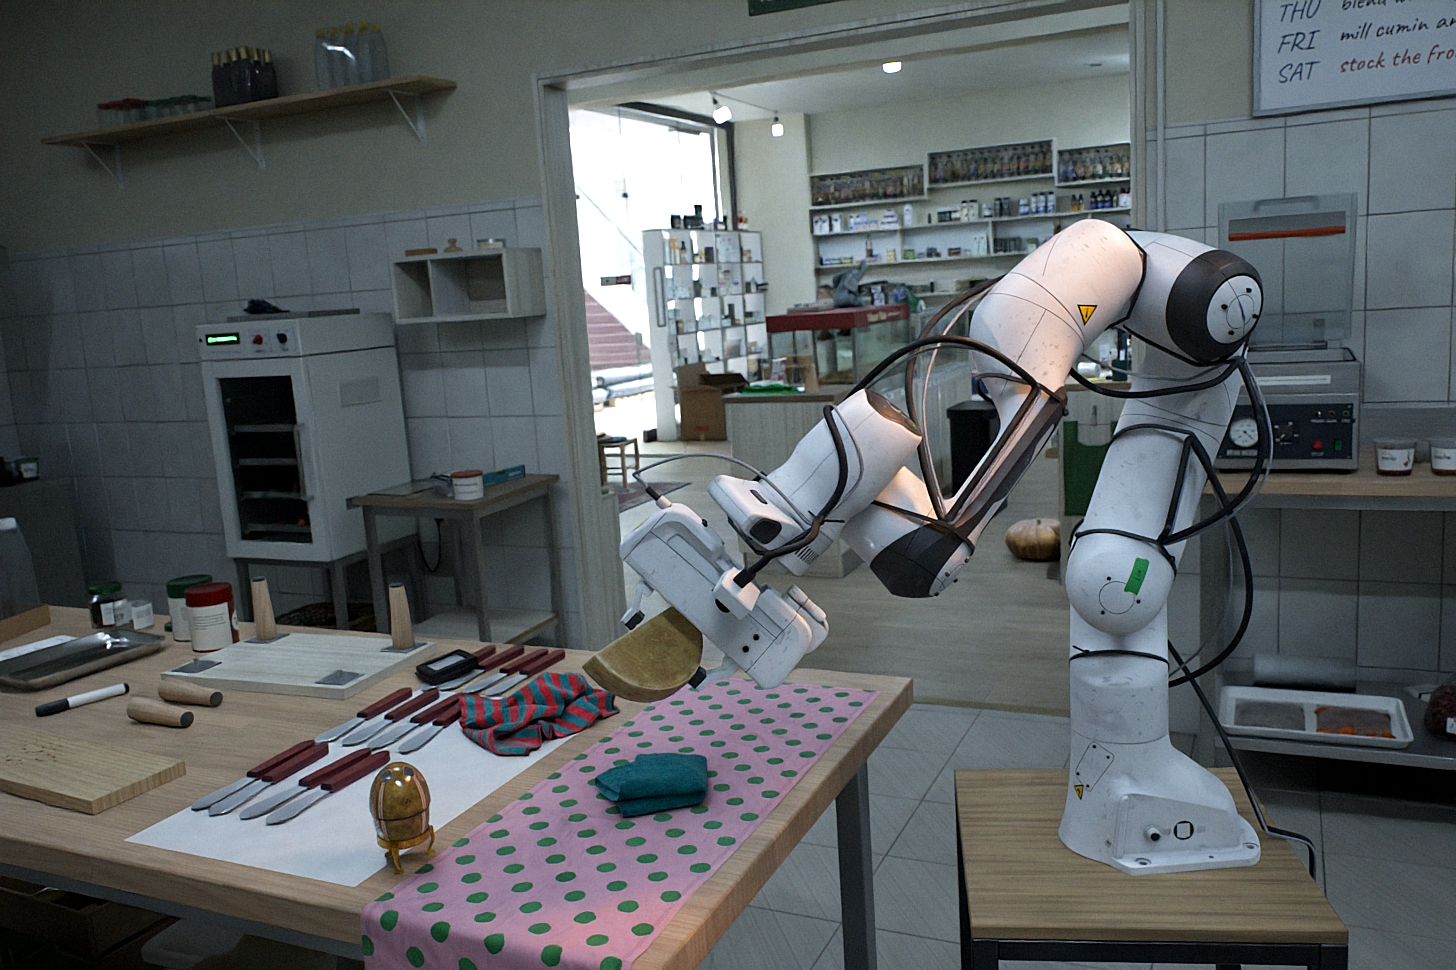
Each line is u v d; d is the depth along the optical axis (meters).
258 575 5.174
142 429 5.316
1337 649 3.387
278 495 4.317
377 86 4.168
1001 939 1.249
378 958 1.163
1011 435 1.129
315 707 1.783
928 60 9.960
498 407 4.470
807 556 1.080
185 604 2.180
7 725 1.795
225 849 1.326
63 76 5.120
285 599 5.131
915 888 2.811
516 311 4.129
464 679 1.852
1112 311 1.163
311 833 1.352
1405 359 3.184
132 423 5.336
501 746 1.559
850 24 3.635
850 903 1.751
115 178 5.055
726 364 13.469
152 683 1.955
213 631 2.113
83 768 1.547
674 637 1.116
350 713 1.746
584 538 4.418
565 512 4.428
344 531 4.295
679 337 11.685
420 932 1.135
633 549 1.090
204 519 5.253
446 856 1.273
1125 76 11.352
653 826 1.309
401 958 1.150
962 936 1.657
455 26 4.244
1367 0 3.065
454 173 4.361
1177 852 1.349
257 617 2.092
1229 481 2.865
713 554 1.087
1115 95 11.420
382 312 4.620
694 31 3.866
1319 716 3.077
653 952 1.063
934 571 1.105
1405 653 3.315
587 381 4.424
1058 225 11.780
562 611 4.422
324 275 4.709
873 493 1.079
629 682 1.056
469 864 1.251
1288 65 3.167
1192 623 3.543
